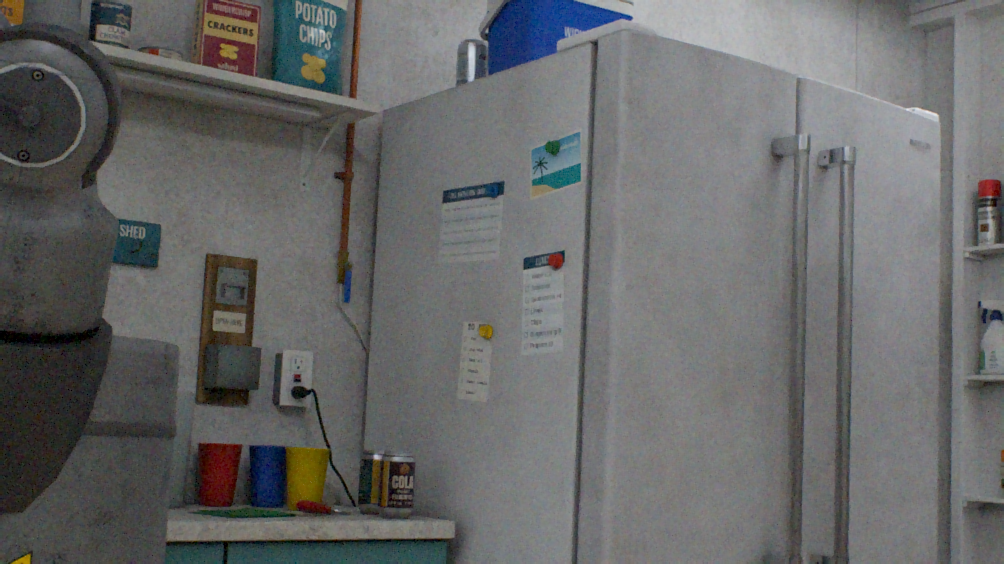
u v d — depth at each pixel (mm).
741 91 2392
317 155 2742
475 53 2713
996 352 3760
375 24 2917
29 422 1041
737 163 2373
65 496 1084
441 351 2579
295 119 2735
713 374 2301
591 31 2305
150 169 2580
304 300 2766
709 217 2320
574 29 2569
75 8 1270
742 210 2373
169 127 2609
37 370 1033
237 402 2641
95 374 1089
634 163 2224
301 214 2775
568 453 2233
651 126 2252
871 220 2595
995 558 3773
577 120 2310
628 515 2163
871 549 2529
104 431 1113
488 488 2406
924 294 2686
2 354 1014
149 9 2600
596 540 2151
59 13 1254
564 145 2332
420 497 2584
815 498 2444
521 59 2542
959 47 3950
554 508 2247
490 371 2440
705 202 2316
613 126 2229
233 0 2568
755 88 2416
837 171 2543
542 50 2523
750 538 2331
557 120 2356
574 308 2261
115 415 1125
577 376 2239
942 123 4075
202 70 2422
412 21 2978
